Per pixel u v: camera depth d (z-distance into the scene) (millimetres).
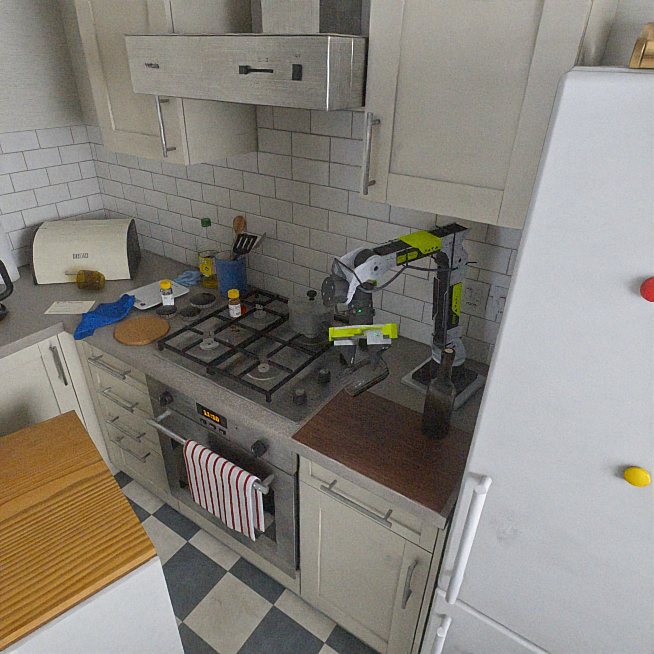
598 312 638
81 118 2100
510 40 821
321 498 1279
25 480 1203
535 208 628
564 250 629
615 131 545
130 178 2096
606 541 779
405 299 1544
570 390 706
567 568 848
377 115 1003
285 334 1601
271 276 1850
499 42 832
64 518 1109
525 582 920
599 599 836
